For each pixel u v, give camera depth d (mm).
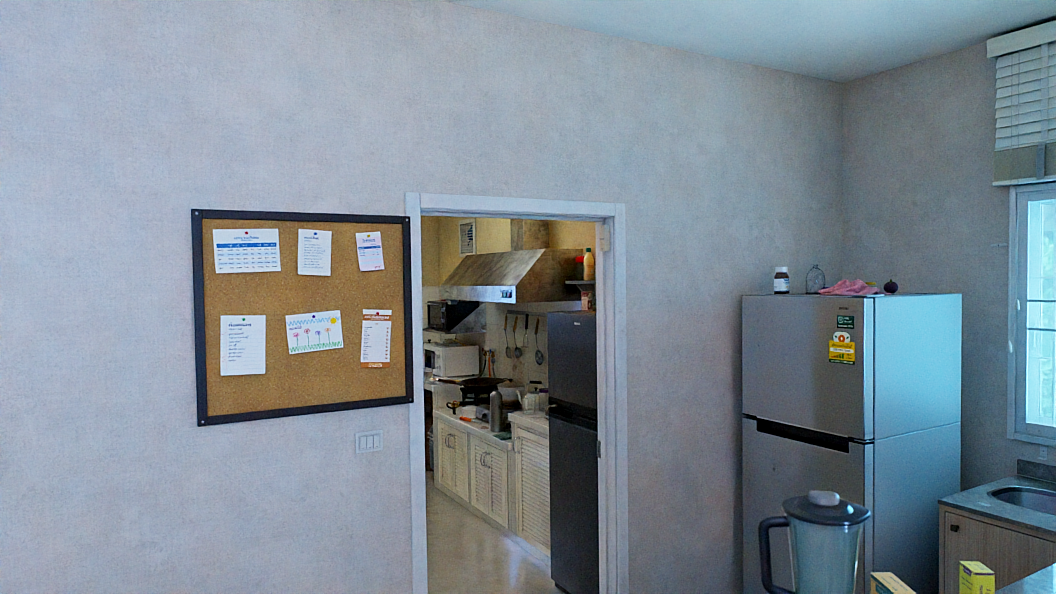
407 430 2391
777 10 2555
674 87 2970
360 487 2311
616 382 2835
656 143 2926
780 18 2636
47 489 1873
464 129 2475
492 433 4653
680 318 3016
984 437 2988
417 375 2391
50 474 1876
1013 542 2351
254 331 2120
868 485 2561
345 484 2286
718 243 3122
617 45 2811
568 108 2698
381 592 2356
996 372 2939
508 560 4106
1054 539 2244
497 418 4686
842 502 1298
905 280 3278
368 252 2295
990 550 2416
